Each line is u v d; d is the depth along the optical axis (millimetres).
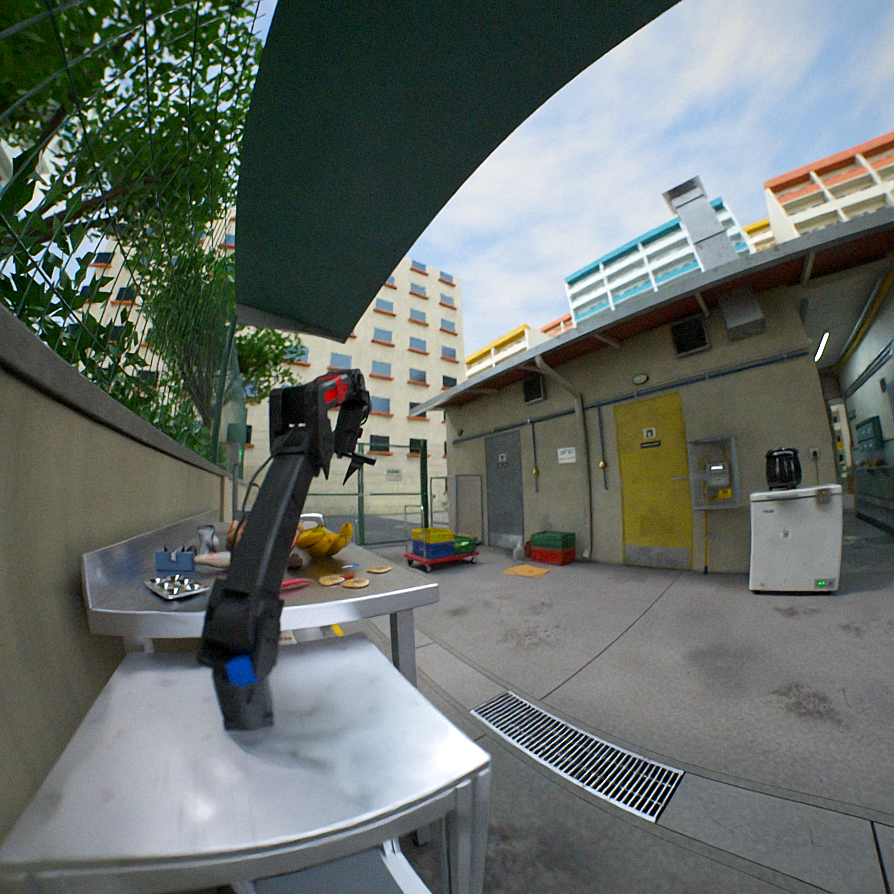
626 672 1203
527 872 308
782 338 1800
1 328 83
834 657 556
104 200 214
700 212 2073
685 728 692
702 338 2542
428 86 656
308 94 640
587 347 3632
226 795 108
